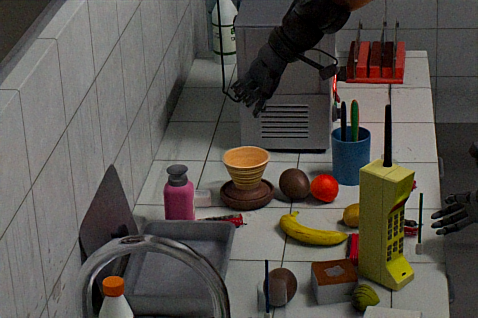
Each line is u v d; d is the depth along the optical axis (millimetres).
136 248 1457
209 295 1860
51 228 1718
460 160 4060
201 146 2509
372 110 2591
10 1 1725
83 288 1499
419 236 1976
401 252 1911
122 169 2186
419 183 2238
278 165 2384
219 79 2858
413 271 1907
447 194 3836
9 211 1526
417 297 1862
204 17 3194
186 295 1867
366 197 1883
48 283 1700
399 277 1888
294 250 2056
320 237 2046
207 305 1866
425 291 1875
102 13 2038
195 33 3039
